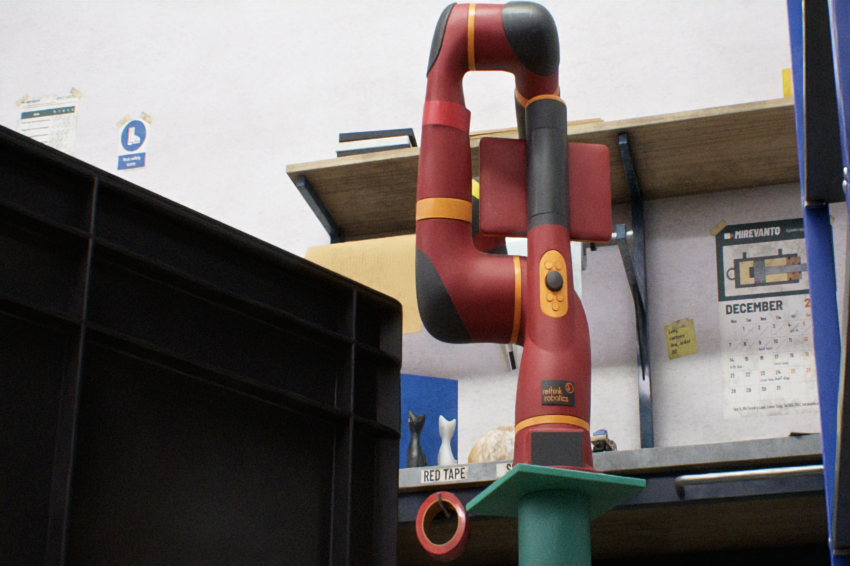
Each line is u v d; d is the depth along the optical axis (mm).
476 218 2842
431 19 3902
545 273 2431
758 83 3609
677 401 3407
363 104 3871
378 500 737
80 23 4189
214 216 3876
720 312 3448
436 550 2669
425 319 2493
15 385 591
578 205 2544
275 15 4030
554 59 2558
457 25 2525
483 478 2724
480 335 2493
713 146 3341
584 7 3798
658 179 3484
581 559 2276
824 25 1542
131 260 640
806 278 3423
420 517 2701
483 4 2548
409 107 3833
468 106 3791
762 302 3431
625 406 3434
